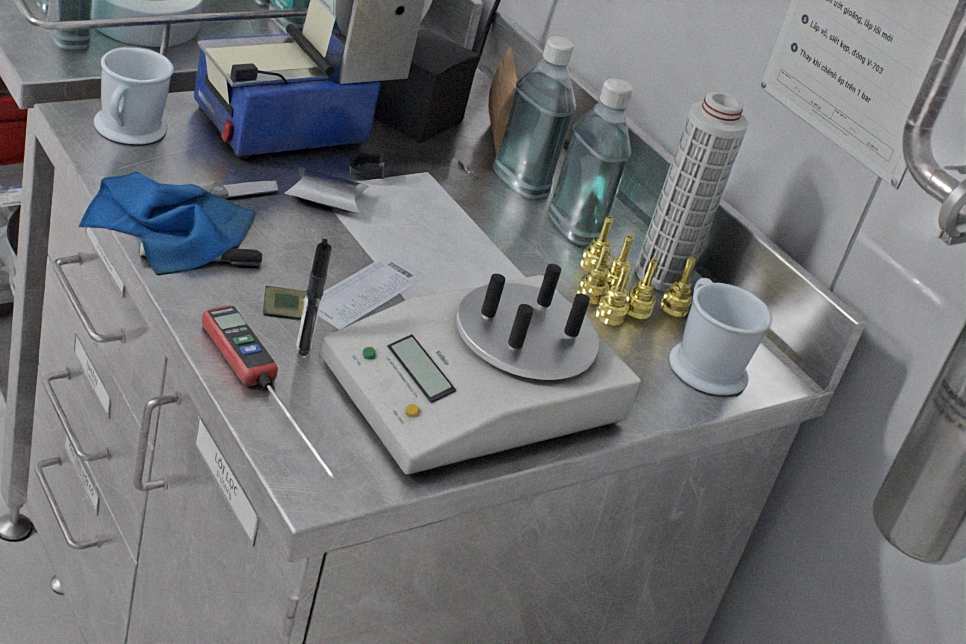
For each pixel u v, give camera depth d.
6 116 2.713
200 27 2.069
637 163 1.846
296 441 1.368
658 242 1.701
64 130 1.757
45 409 2.014
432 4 2.244
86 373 1.830
